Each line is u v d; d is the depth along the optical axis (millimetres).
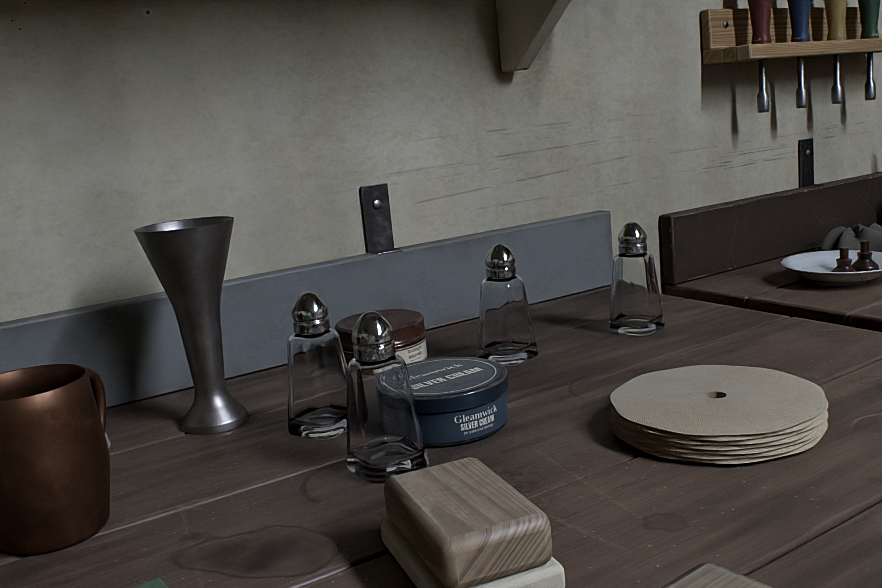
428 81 902
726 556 421
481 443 596
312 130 842
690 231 1105
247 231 821
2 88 695
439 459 576
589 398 664
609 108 1036
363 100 866
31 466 473
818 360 697
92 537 507
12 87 699
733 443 515
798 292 1005
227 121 797
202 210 796
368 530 486
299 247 851
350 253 881
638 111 1061
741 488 490
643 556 429
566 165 1013
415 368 653
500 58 942
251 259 827
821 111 1250
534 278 981
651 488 502
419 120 903
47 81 712
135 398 763
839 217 1269
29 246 722
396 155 894
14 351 706
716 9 1089
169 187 777
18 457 470
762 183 1200
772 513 458
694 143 1120
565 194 1017
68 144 728
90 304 754
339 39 844
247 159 812
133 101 751
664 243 1102
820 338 755
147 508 541
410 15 881
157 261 638
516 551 392
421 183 914
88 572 466
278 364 831
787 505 465
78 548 495
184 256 632
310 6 824
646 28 1051
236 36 791
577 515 479
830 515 449
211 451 629
